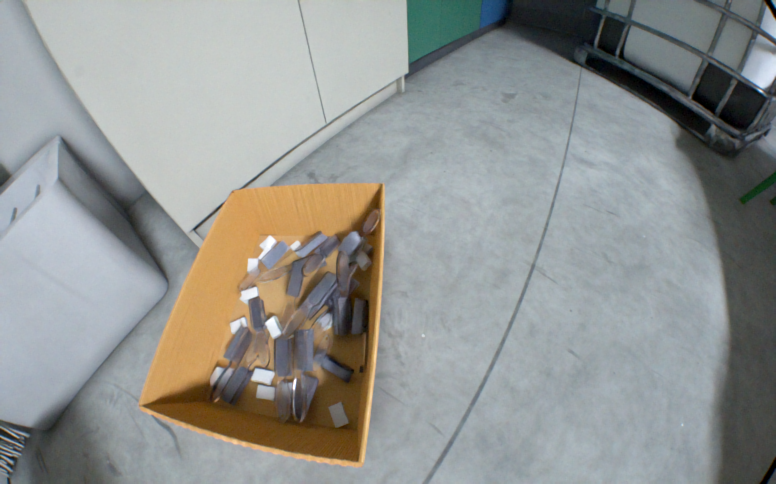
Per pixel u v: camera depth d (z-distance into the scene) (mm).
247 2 374
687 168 596
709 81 572
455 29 1129
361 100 765
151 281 465
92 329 373
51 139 459
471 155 684
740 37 364
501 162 657
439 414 339
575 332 379
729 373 256
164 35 301
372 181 652
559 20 1680
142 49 286
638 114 810
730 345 284
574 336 376
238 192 509
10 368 233
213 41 368
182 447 321
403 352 401
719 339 299
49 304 292
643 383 303
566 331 383
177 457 310
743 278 350
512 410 326
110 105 287
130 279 420
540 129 747
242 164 540
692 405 254
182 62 346
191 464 305
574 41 1528
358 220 526
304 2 460
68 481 249
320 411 355
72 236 305
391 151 723
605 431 278
